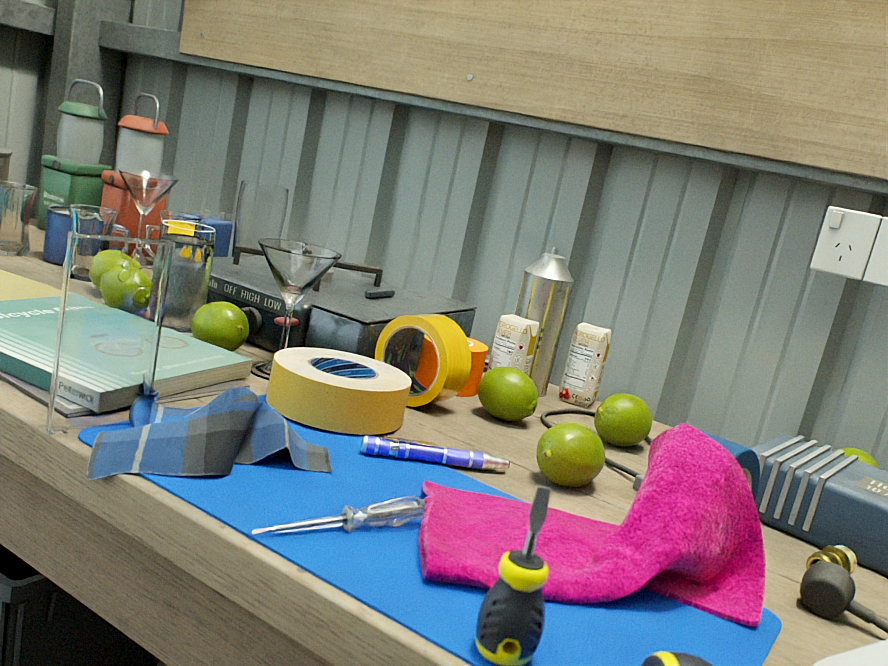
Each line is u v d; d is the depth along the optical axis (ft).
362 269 3.994
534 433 3.135
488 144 4.442
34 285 3.702
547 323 3.543
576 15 3.822
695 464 2.089
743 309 3.790
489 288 4.478
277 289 3.500
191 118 5.587
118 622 2.345
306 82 4.746
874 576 2.481
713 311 3.930
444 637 1.700
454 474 2.559
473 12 4.101
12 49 5.686
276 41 4.786
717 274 3.923
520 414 3.131
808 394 3.670
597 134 3.855
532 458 2.864
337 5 4.537
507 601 1.613
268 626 2.031
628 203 4.038
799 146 3.365
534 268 3.549
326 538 2.001
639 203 4.009
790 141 3.381
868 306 3.595
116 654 4.287
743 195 3.836
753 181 3.757
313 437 2.615
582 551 2.126
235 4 4.933
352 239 4.943
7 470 2.586
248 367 3.017
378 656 1.714
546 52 3.913
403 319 3.119
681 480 2.067
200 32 5.094
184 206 5.689
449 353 3.024
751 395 3.798
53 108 5.678
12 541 2.600
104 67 5.777
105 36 5.640
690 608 2.036
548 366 3.613
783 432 3.737
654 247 3.986
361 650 1.737
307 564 1.867
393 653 1.693
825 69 3.294
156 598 2.249
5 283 3.636
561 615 1.879
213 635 2.139
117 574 2.331
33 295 3.542
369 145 4.828
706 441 2.138
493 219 4.531
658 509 2.039
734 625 1.999
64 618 3.908
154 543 2.067
